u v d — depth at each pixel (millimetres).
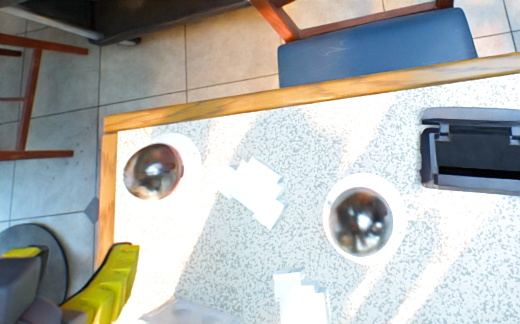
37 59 1273
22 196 1395
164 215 458
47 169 1397
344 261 402
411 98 424
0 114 1500
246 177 427
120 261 223
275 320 405
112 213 473
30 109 1241
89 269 1275
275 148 446
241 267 424
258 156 448
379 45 723
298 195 428
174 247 446
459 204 390
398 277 388
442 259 383
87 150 1377
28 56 1534
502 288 366
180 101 1338
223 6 1173
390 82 433
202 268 434
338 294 397
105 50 1457
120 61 1431
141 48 1423
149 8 1261
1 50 1462
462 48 691
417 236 392
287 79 751
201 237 442
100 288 196
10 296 141
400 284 386
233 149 457
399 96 428
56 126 1430
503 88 406
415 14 735
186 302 424
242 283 420
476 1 1188
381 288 389
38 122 1452
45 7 1248
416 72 429
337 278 400
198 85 1337
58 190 1367
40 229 1327
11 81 1524
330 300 397
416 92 425
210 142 465
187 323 384
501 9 1166
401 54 709
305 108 449
